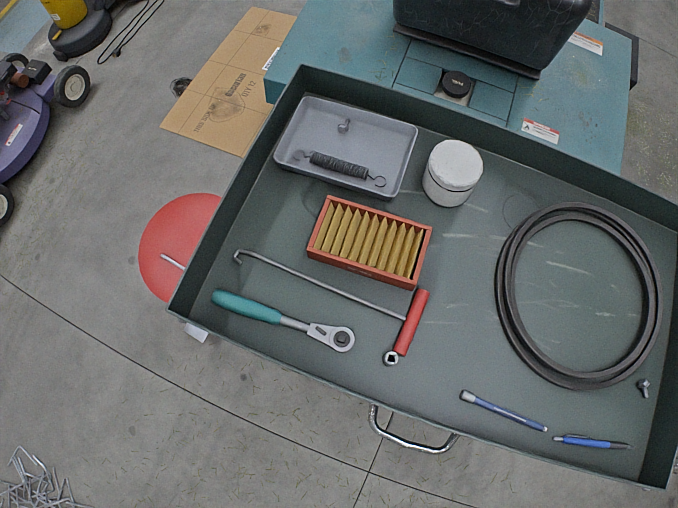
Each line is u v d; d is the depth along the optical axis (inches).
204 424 48.18
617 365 19.10
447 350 20.64
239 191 22.72
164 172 60.85
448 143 21.77
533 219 22.14
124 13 75.50
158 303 53.78
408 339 20.30
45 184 61.27
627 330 20.44
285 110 24.70
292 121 24.49
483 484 44.49
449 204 22.94
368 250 22.12
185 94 65.91
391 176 24.07
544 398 19.49
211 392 49.59
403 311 21.44
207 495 44.99
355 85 24.18
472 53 37.66
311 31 41.66
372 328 21.19
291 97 24.79
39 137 60.32
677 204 20.28
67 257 56.52
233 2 74.27
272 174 24.47
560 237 22.55
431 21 33.86
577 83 37.94
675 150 60.20
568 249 22.28
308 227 23.22
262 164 24.49
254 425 48.09
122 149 62.79
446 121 23.83
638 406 18.88
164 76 67.91
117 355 51.34
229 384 49.92
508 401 19.56
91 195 60.05
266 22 71.36
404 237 22.58
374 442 47.02
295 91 25.03
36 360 51.06
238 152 61.34
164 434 47.71
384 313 21.44
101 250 56.73
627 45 38.63
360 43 40.79
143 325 52.75
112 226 58.02
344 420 48.08
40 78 60.88
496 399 19.64
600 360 19.97
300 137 25.20
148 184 60.24
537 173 24.04
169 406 48.98
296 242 22.94
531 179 23.90
